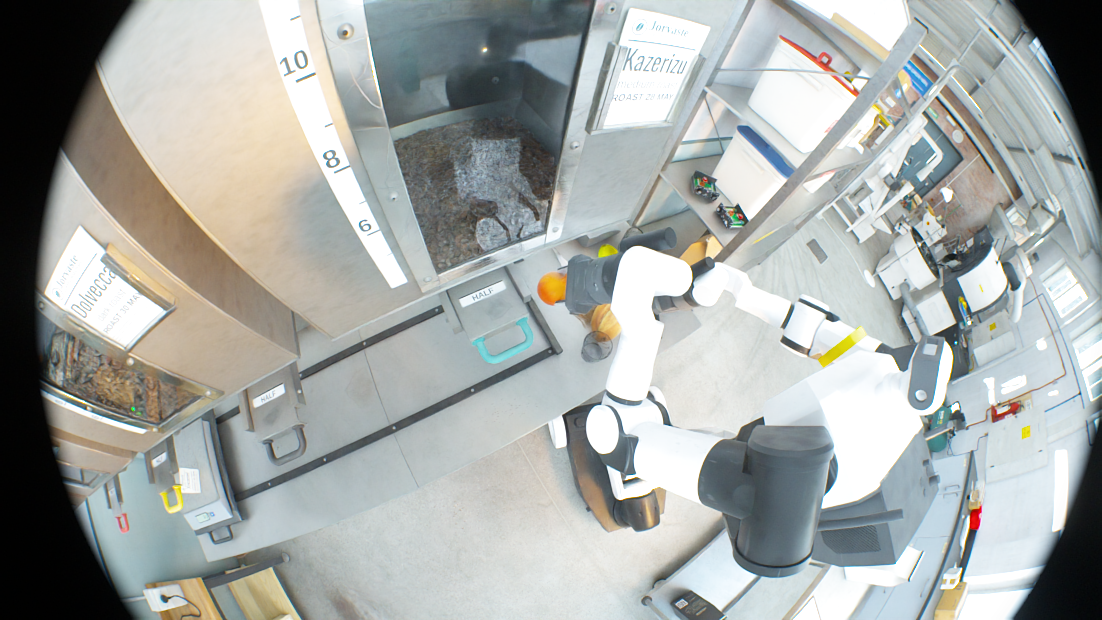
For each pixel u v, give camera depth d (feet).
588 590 3.797
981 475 2.855
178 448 1.210
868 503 0.712
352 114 0.317
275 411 0.977
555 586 3.759
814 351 1.812
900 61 0.823
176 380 0.352
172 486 0.535
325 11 0.171
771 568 0.644
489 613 3.343
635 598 3.807
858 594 1.758
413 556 3.543
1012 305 3.737
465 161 1.147
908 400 0.683
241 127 0.211
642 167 0.873
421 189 1.050
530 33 1.057
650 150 0.812
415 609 3.093
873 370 1.005
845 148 3.010
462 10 0.831
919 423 0.859
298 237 0.426
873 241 10.699
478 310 1.399
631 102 0.592
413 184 1.066
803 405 1.040
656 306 2.853
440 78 1.075
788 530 0.660
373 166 0.415
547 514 4.299
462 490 4.215
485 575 3.656
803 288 7.655
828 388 0.975
